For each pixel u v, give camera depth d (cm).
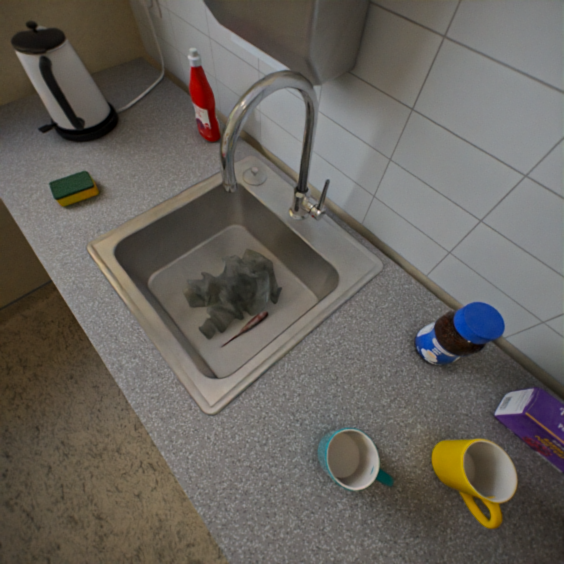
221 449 50.8
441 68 41.9
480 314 46.4
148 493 121.1
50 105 78.2
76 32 95.0
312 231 73.3
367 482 41.8
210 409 53.4
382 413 54.5
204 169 82.3
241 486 48.5
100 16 96.2
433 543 46.0
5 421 131.3
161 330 60.0
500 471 45.0
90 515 117.1
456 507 48.2
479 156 44.9
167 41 93.4
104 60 104.8
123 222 72.7
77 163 81.5
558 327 51.6
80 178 74.7
